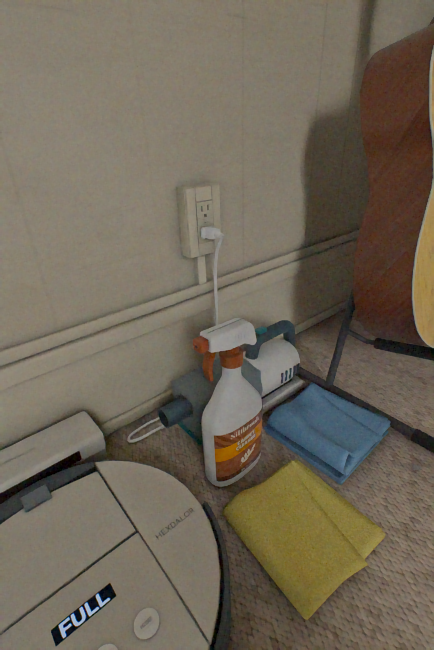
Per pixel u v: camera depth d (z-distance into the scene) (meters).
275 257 0.814
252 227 0.737
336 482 0.566
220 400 0.502
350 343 0.914
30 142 0.445
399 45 0.509
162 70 0.515
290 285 0.869
